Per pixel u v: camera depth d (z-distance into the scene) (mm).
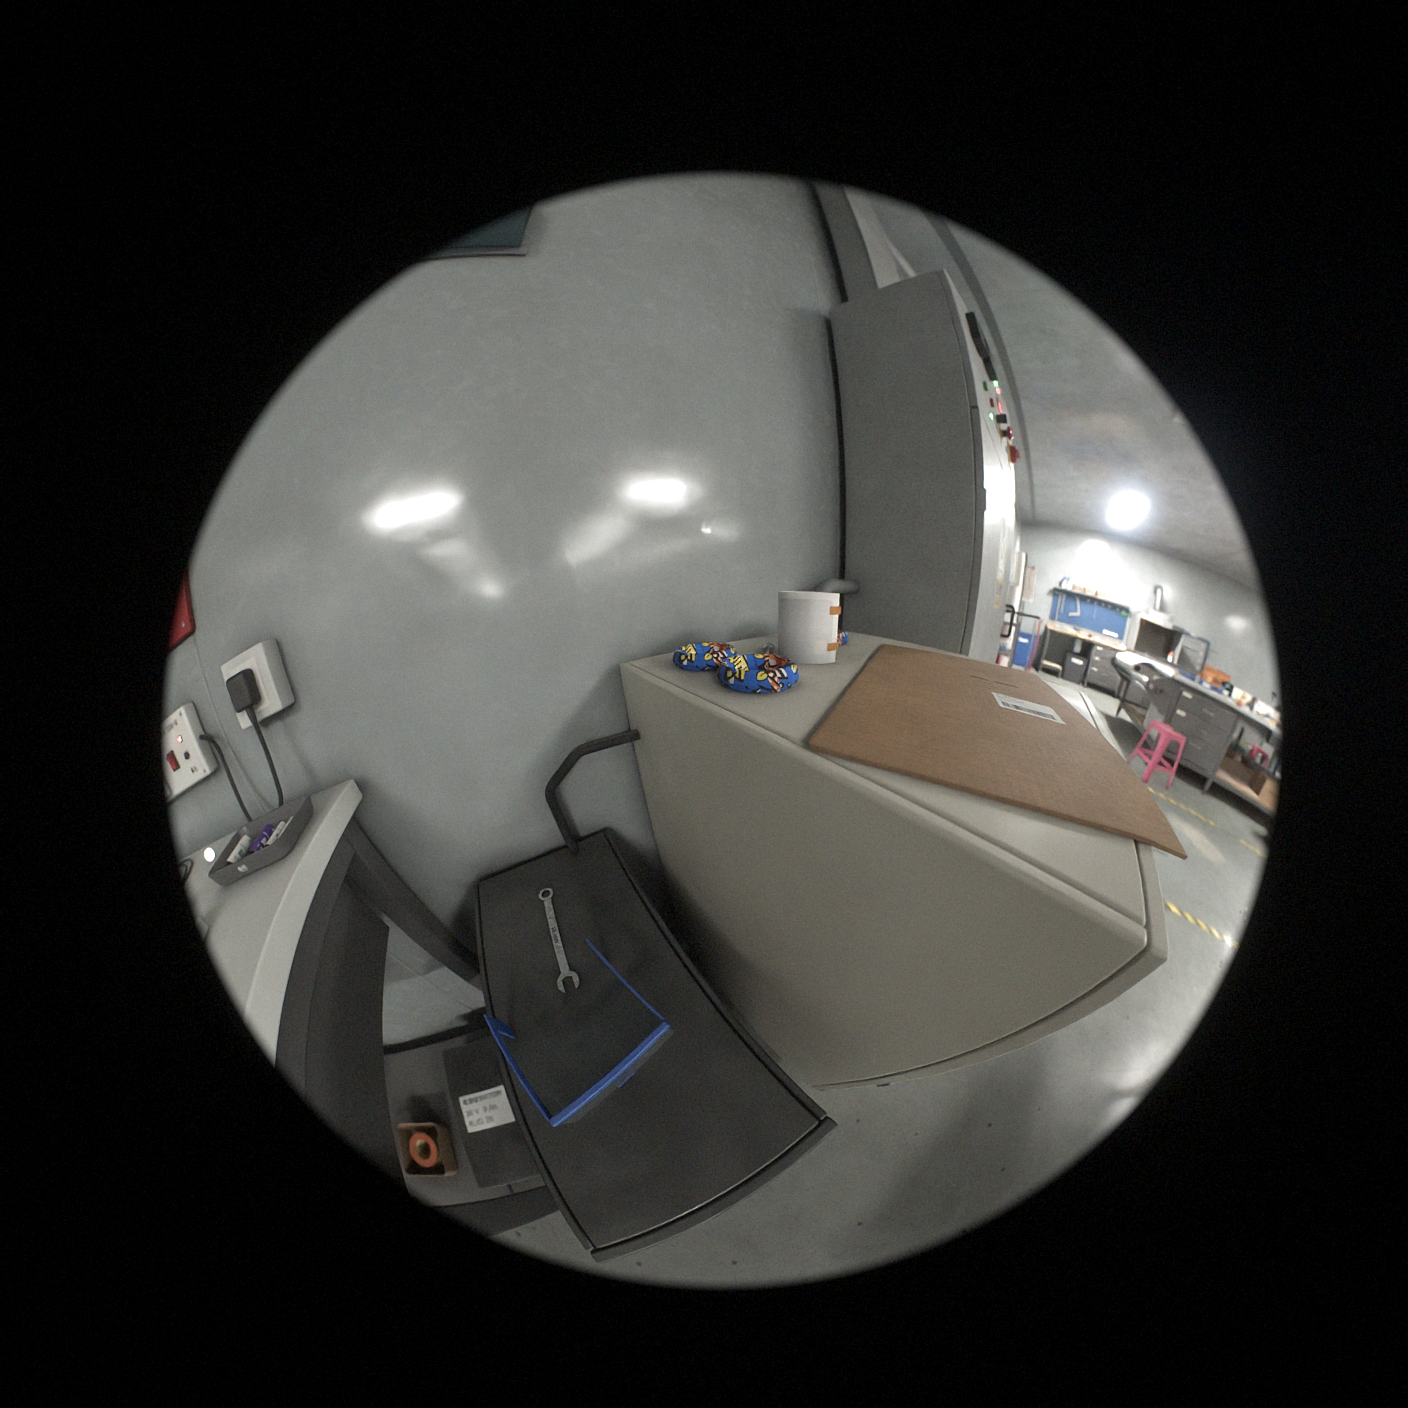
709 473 397
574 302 147
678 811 393
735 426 381
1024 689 271
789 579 581
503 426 211
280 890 70
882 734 188
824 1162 248
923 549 482
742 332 287
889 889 144
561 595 351
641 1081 172
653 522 383
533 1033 198
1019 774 134
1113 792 100
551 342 175
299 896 85
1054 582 3363
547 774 422
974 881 101
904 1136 258
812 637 350
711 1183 84
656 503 373
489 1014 203
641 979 274
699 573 460
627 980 271
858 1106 363
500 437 217
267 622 105
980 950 100
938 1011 123
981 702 234
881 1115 326
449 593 262
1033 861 86
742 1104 154
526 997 234
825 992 231
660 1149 112
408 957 315
